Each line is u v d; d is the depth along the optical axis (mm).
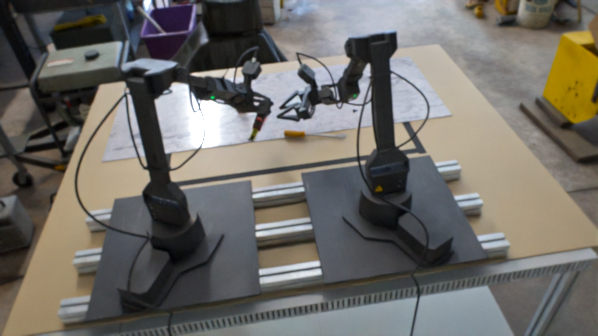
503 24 4061
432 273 1056
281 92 1702
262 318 1031
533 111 2954
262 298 1028
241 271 1032
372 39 968
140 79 867
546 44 3745
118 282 962
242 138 1494
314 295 1029
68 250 1171
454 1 4554
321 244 1078
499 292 2001
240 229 1130
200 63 2379
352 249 1061
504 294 1992
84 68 2309
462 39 3900
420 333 1630
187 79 982
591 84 2558
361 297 1028
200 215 1162
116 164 1433
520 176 1283
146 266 990
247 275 1022
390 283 1042
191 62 2356
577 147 2653
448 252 1027
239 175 1357
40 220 2515
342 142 1451
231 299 982
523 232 1128
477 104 1570
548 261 1061
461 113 1535
